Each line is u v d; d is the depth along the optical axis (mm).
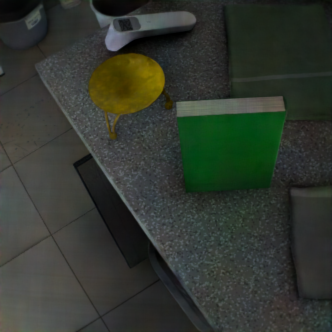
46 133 1816
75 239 1603
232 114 484
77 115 717
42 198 1687
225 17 781
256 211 619
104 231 1607
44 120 1846
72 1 2102
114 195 1174
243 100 490
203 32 772
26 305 1507
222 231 611
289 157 651
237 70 724
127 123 702
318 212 599
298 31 751
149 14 756
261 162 572
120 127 699
